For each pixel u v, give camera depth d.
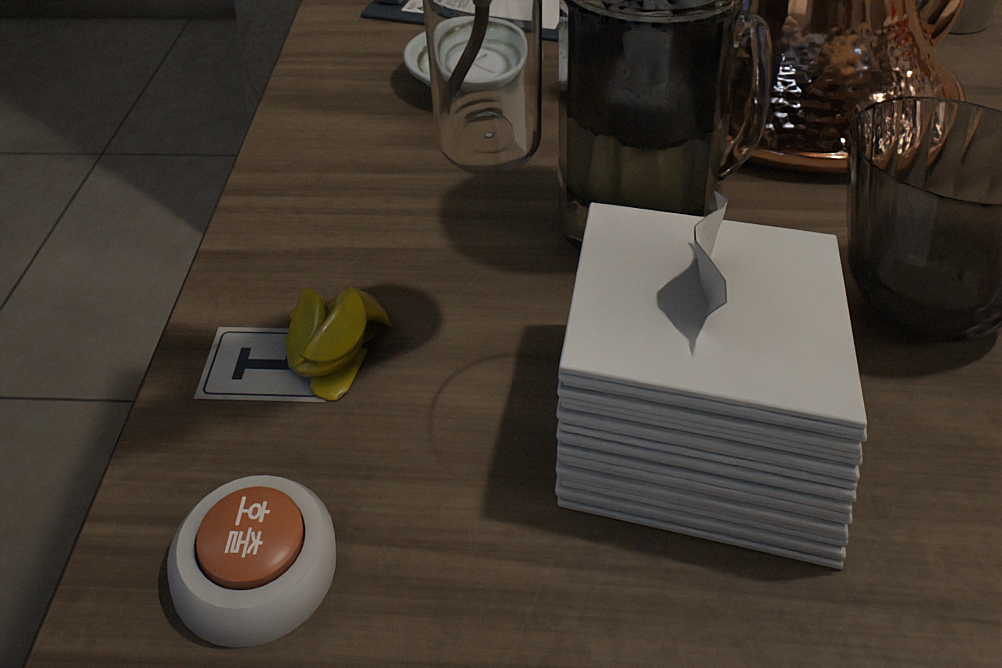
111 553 0.400
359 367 0.477
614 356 0.381
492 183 0.607
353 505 0.413
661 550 0.391
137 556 0.398
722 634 0.362
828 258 0.426
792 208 0.575
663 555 0.389
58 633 0.373
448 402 0.458
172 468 0.433
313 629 0.369
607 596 0.375
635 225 0.450
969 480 0.415
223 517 0.389
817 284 0.413
